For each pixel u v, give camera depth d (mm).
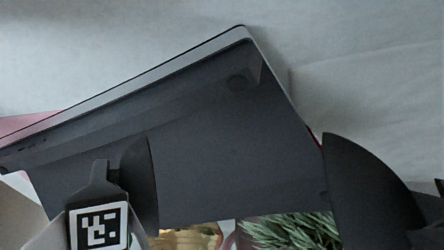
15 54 193
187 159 192
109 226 84
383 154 228
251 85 138
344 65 165
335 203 70
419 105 182
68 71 198
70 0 159
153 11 157
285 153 157
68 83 207
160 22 161
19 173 336
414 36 146
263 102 163
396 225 66
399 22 141
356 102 187
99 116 200
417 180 249
